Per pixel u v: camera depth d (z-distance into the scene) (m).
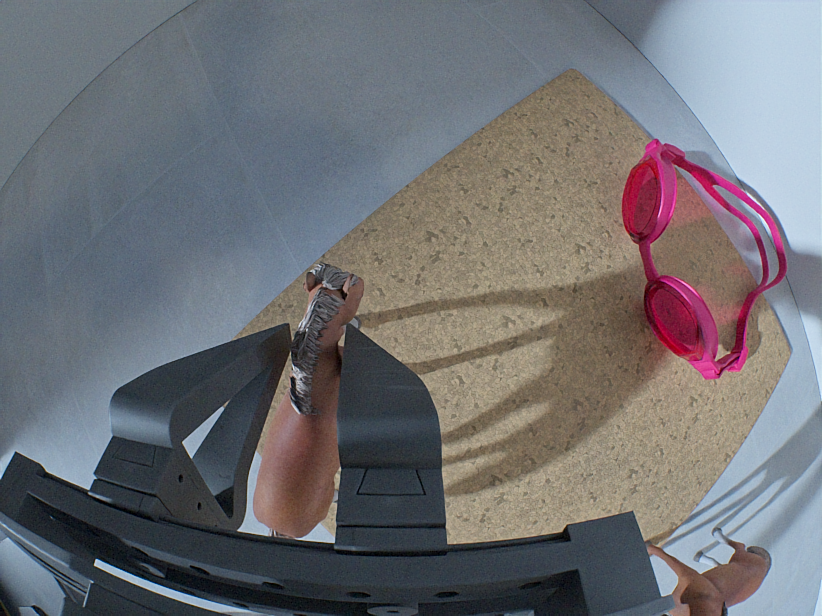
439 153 0.239
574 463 0.209
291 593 0.056
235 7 0.268
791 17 0.084
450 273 0.225
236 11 0.267
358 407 0.076
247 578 0.052
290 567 0.053
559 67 0.247
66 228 0.244
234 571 0.051
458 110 0.243
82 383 0.226
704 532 0.199
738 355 0.199
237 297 0.231
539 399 0.215
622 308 0.220
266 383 0.123
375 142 0.241
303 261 0.232
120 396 0.071
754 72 0.153
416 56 0.250
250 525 0.212
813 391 0.207
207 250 0.235
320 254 0.232
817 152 0.134
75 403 0.224
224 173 0.242
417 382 0.088
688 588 0.133
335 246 0.229
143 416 0.069
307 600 0.066
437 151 0.239
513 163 0.233
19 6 0.102
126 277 0.235
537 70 0.247
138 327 0.230
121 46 0.260
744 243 0.226
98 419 0.223
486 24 0.254
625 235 0.225
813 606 0.153
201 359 0.098
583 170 0.231
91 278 0.237
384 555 0.058
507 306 0.222
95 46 0.232
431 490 0.067
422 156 0.239
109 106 0.260
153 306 0.232
